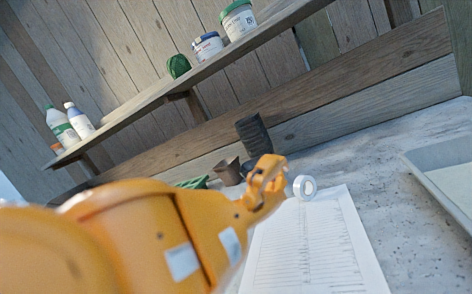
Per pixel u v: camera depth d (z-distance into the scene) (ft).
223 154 2.927
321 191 1.587
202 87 3.056
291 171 2.160
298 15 1.833
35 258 0.231
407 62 1.965
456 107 1.797
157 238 0.383
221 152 2.924
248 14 1.898
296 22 2.068
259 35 1.836
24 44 3.735
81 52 3.442
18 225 0.237
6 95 4.386
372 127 2.220
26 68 3.932
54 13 3.317
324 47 3.117
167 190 0.468
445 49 1.855
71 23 3.293
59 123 3.248
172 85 2.217
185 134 2.987
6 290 0.204
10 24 3.659
